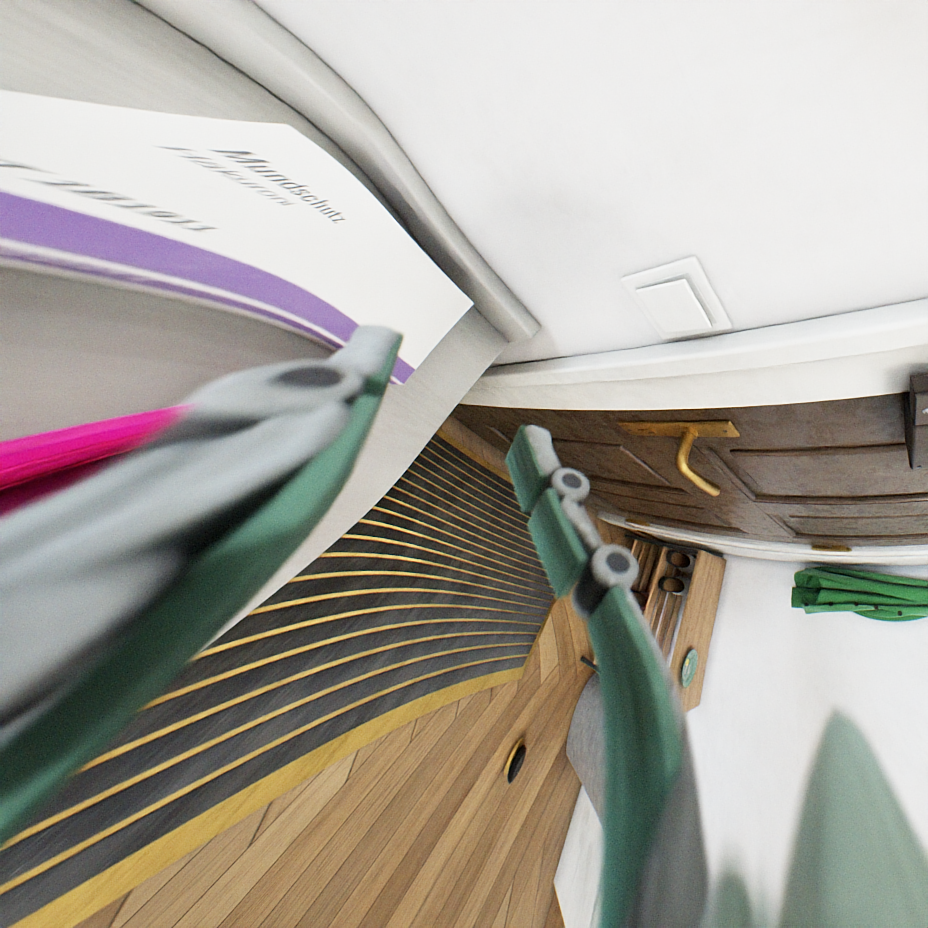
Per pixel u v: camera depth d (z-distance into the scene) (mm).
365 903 603
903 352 237
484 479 912
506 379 427
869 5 120
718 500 683
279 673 521
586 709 889
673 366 297
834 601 966
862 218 193
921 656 817
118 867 471
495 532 875
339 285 163
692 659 936
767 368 284
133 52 168
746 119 170
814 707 821
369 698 584
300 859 552
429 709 643
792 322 264
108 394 143
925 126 149
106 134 126
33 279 141
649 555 1421
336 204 167
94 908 467
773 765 782
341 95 187
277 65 175
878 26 125
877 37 128
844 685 833
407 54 170
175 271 125
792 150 176
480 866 716
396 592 617
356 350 56
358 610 575
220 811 504
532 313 341
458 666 683
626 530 1436
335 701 557
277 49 170
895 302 228
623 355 329
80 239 118
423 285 221
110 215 121
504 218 256
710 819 777
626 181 211
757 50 145
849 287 229
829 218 198
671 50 152
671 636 1124
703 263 243
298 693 533
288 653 525
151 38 172
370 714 585
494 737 729
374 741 591
